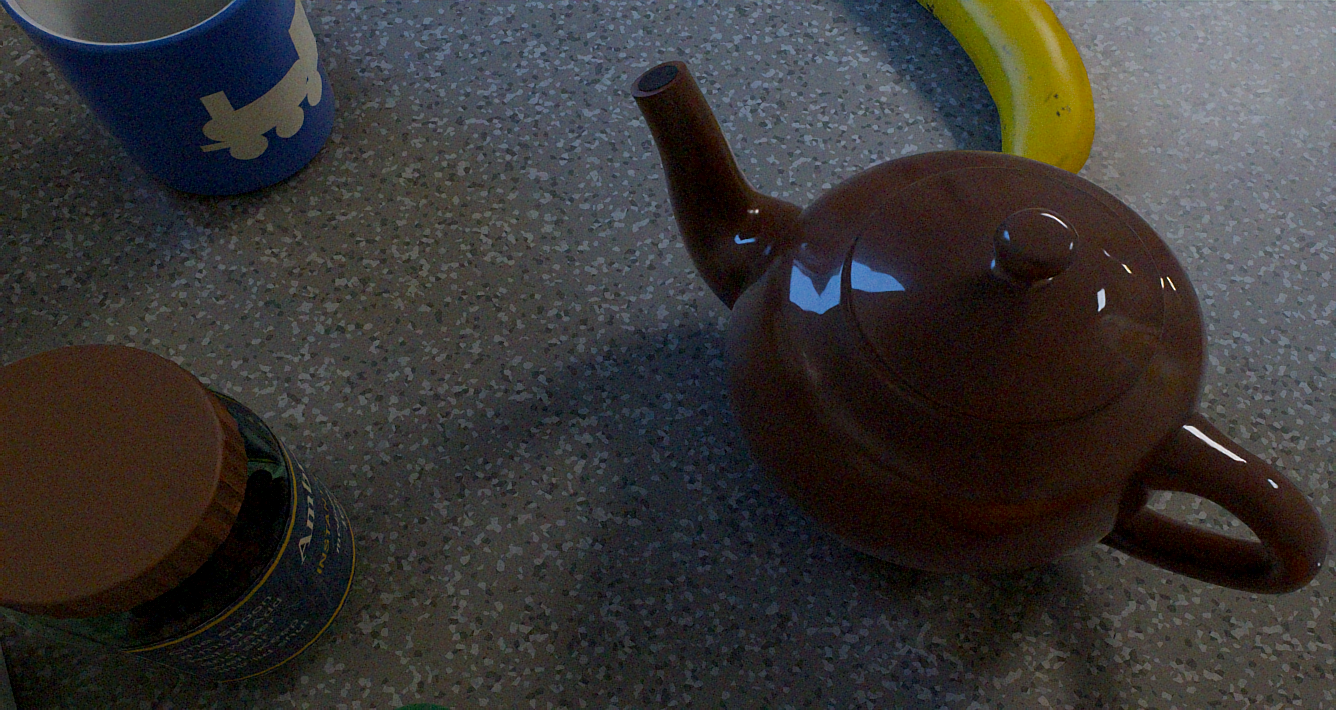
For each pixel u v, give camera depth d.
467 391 0.406
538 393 0.406
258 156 0.417
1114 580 0.381
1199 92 0.465
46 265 0.425
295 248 0.429
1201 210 0.442
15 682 0.363
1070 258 0.278
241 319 0.417
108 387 0.266
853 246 0.312
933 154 0.340
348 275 0.425
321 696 0.362
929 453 0.298
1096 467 0.298
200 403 0.265
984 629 0.374
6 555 0.250
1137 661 0.370
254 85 0.387
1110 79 0.467
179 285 0.422
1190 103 0.463
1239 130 0.457
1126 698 0.365
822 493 0.323
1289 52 0.474
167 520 0.253
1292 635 0.375
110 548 0.251
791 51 0.471
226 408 0.282
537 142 0.451
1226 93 0.465
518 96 0.460
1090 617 0.376
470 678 0.365
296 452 0.396
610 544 0.383
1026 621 0.375
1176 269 0.323
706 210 0.365
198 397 0.266
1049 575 0.381
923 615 0.375
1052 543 0.317
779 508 0.390
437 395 0.405
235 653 0.315
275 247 0.429
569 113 0.457
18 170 0.442
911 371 0.294
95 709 0.360
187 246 0.429
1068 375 0.290
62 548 0.250
